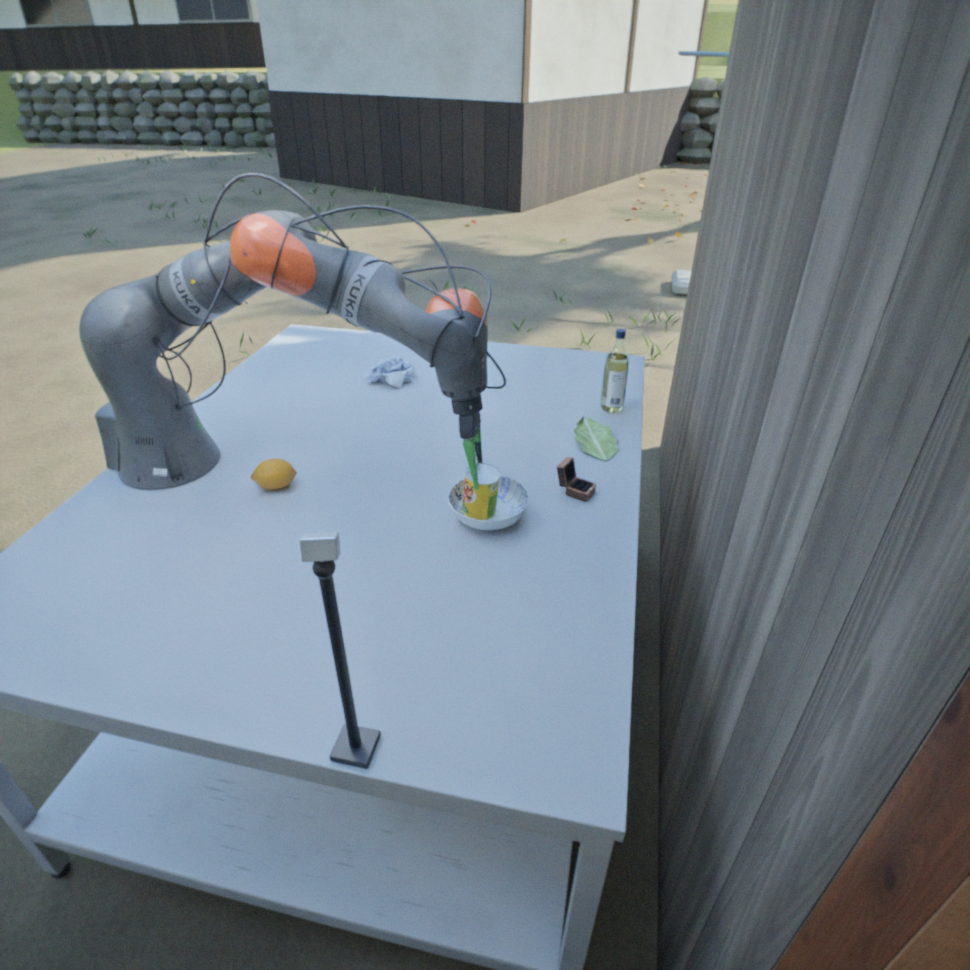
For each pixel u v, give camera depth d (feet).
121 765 5.095
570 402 6.291
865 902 1.733
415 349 4.005
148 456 4.948
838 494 2.365
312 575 4.246
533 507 4.876
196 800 4.866
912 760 1.608
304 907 4.261
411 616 3.949
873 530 2.022
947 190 1.799
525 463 5.381
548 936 4.128
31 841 4.751
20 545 4.475
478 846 4.604
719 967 3.047
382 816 4.781
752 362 4.188
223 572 4.264
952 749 1.439
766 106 4.784
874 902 1.685
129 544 4.494
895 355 2.021
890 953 1.567
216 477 5.190
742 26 6.702
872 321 2.244
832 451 2.487
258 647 3.738
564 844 4.617
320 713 3.373
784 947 2.268
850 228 2.590
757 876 2.686
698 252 8.436
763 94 4.972
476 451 4.671
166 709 3.382
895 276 2.092
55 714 3.529
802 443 2.888
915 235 1.976
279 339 7.588
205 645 3.747
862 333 2.325
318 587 4.153
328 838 4.643
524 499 4.740
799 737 2.429
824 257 2.898
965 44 1.780
